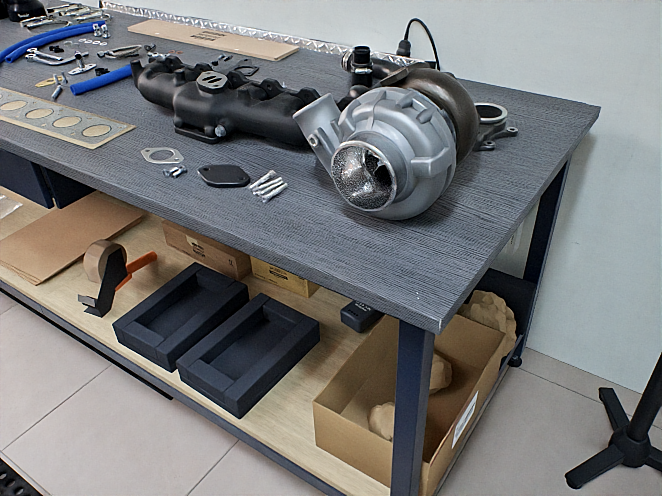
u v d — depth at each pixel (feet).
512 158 3.302
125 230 6.245
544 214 4.405
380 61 4.236
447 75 2.780
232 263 5.417
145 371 4.724
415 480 3.312
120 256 5.201
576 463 4.597
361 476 3.850
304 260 2.597
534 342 5.525
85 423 5.044
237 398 4.117
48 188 4.142
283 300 5.280
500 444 4.755
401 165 2.495
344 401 4.216
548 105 3.879
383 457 3.613
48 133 3.731
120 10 6.164
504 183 3.083
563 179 4.190
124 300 5.345
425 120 2.468
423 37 4.562
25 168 4.030
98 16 5.963
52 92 4.335
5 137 3.726
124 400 5.233
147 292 5.427
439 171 2.490
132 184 3.191
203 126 3.548
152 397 5.251
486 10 4.174
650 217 4.267
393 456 3.195
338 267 2.549
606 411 4.915
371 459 3.710
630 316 4.788
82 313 5.219
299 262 2.588
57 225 6.279
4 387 5.396
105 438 4.914
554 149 3.375
